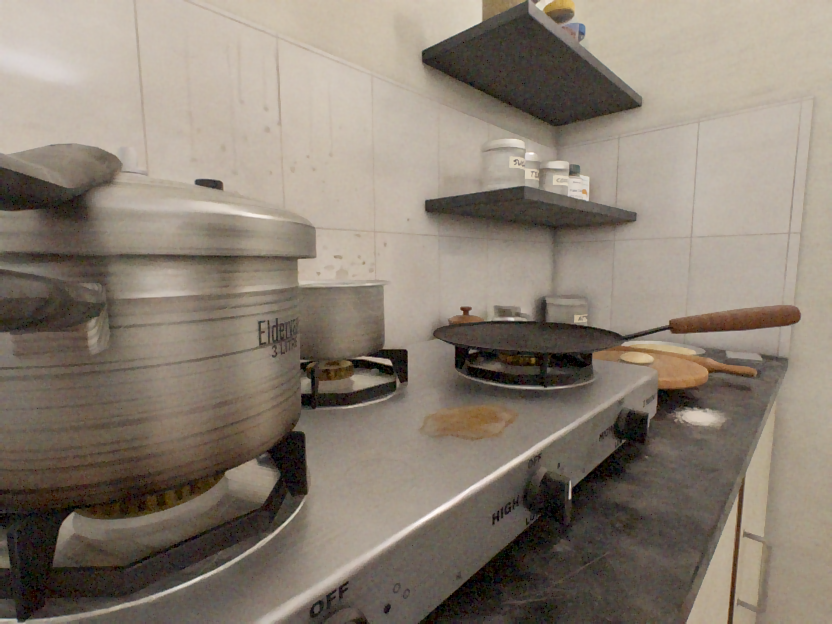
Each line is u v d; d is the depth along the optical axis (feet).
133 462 0.624
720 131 3.583
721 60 3.558
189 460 0.667
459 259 3.510
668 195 3.889
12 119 1.564
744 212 3.520
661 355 2.913
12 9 1.543
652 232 4.006
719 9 3.537
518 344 1.781
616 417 1.588
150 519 0.807
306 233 0.821
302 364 1.986
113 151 1.788
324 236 2.562
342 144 2.604
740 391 2.560
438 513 0.865
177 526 0.816
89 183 0.521
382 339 1.714
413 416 1.395
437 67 3.146
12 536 0.581
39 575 0.620
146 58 1.847
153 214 0.571
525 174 3.179
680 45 3.746
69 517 0.848
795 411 3.428
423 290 3.225
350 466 1.054
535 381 1.737
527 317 3.368
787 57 3.277
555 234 4.670
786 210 3.339
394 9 2.851
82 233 0.535
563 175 3.449
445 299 3.419
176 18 1.918
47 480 0.592
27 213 0.515
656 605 0.973
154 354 0.622
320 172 2.509
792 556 3.522
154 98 1.880
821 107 3.173
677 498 1.411
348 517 0.842
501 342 1.829
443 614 0.952
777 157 3.348
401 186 2.982
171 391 0.641
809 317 3.321
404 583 0.800
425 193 3.161
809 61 3.195
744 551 2.388
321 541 0.770
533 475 1.113
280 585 0.665
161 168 1.920
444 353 2.364
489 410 1.446
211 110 2.052
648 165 3.980
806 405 3.379
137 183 0.622
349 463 1.070
